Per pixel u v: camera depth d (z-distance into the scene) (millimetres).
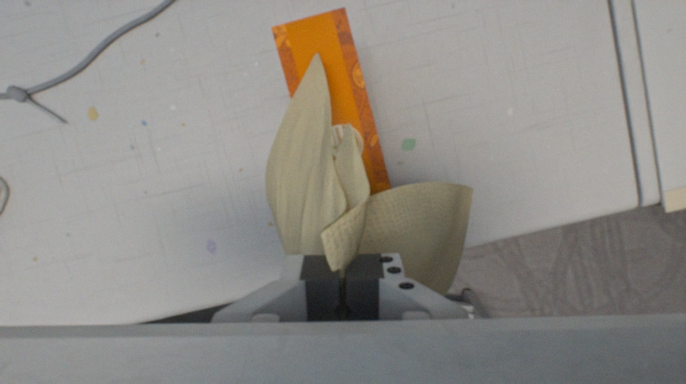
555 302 1264
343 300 122
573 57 355
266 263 381
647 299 1262
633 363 71
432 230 185
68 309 387
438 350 75
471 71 357
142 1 350
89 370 71
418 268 170
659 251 1242
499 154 367
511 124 363
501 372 70
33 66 358
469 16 351
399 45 355
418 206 182
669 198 365
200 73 358
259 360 73
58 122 364
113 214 375
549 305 1266
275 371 71
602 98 360
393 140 365
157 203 374
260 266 381
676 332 79
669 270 1250
